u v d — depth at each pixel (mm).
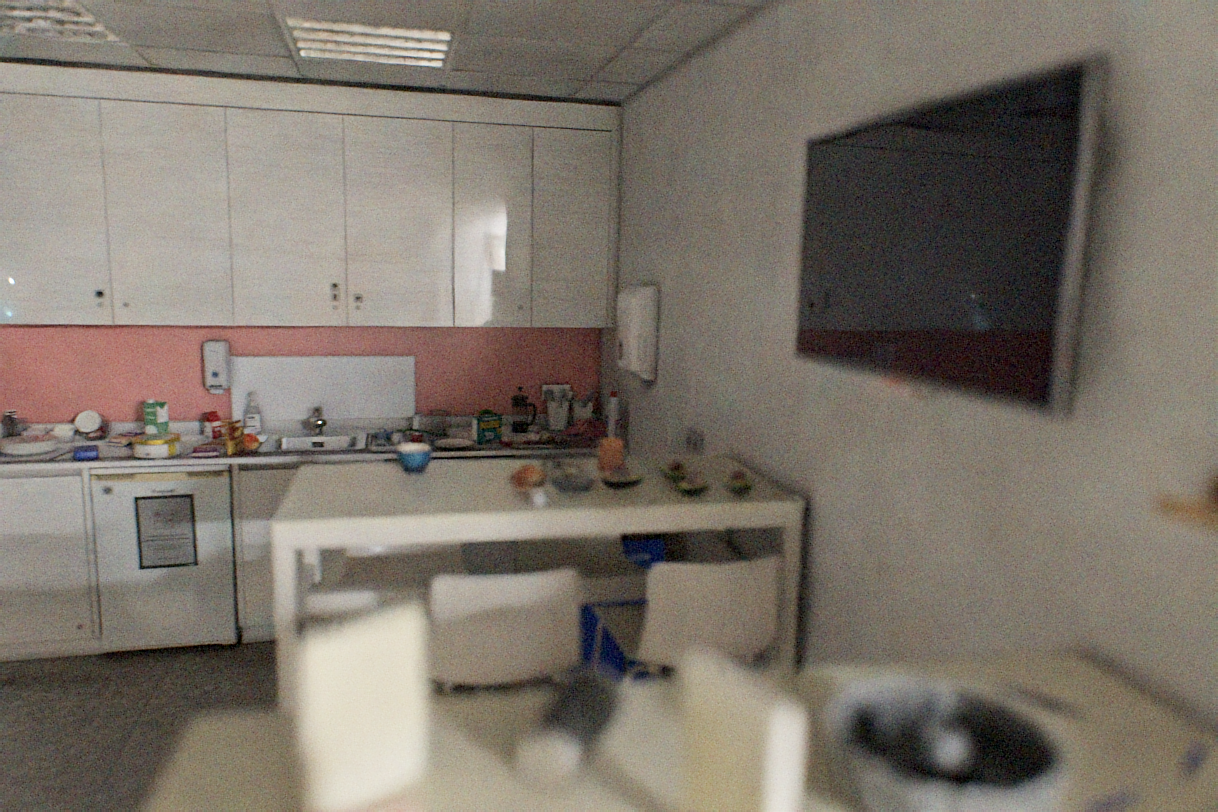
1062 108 1351
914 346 1740
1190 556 1266
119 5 2803
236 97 3826
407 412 4522
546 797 1023
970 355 1574
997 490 1666
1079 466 1467
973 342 1565
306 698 939
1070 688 1327
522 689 3589
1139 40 1338
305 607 2387
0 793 2814
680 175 3424
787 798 830
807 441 2420
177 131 3782
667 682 1316
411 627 1032
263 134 3868
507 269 4226
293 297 4005
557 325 4330
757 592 2245
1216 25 1214
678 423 3496
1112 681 1353
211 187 3850
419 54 3417
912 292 1744
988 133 1517
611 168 4281
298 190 3939
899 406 1981
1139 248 1344
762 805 838
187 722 3272
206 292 3911
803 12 2403
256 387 4320
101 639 3813
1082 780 1083
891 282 1816
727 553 2854
